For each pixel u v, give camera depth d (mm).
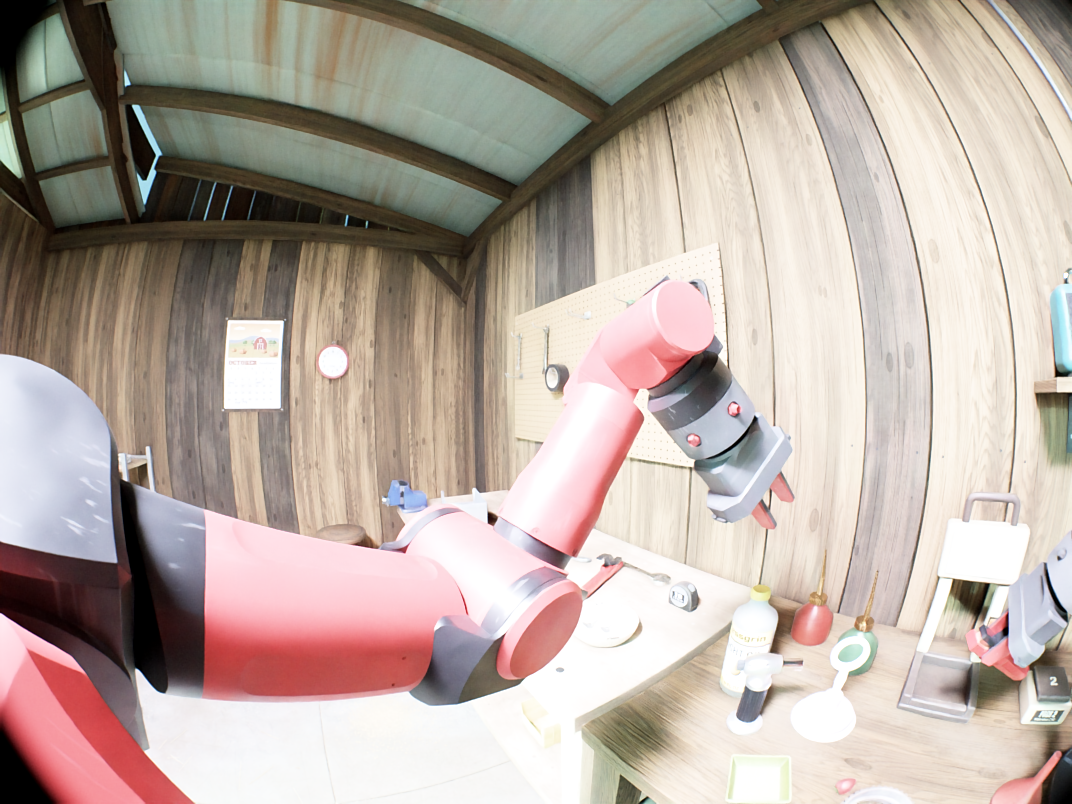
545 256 1702
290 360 1973
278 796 501
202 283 1584
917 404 525
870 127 513
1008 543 261
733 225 886
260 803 429
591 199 1406
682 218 1044
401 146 1565
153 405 1402
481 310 2364
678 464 1044
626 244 1247
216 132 1241
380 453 2306
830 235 666
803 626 556
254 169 1705
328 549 156
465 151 1712
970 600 361
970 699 190
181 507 97
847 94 531
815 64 570
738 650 459
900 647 426
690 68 866
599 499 274
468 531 244
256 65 881
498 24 911
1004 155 255
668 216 1075
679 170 1022
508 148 1676
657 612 775
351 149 1657
